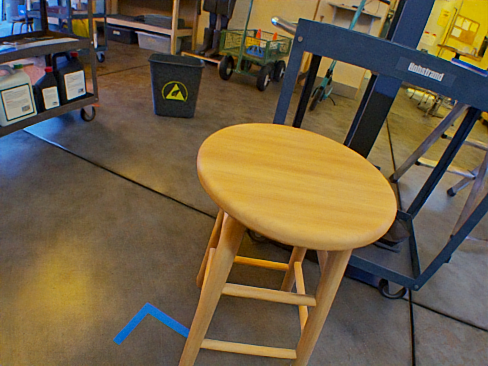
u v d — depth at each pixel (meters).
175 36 3.305
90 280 0.806
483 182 1.034
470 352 0.803
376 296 0.956
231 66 2.908
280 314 0.839
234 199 0.334
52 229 0.928
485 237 1.396
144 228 1.023
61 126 1.526
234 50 2.810
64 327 0.674
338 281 0.440
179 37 3.595
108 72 2.495
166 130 1.712
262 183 0.374
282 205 0.342
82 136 1.476
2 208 0.949
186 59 1.864
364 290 0.971
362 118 1.175
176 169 1.381
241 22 3.414
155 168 1.354
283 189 0.371
